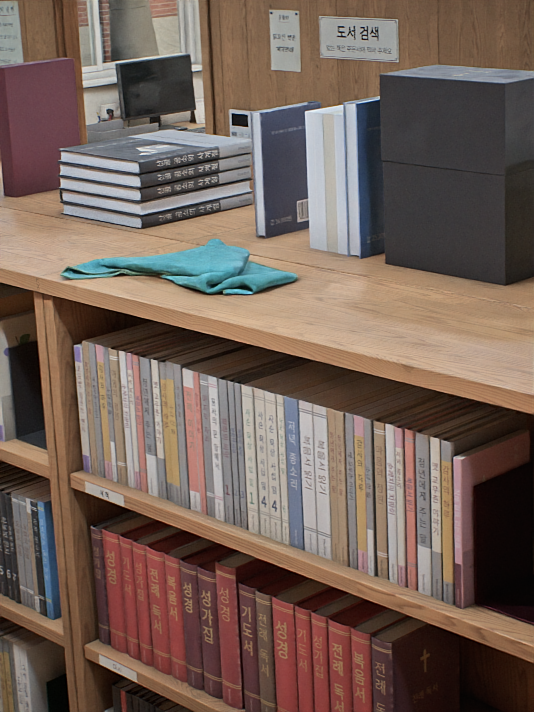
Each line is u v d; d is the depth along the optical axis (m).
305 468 2.078
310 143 2.408
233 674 2.282
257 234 2.548
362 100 2.352
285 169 2.538
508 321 2.015
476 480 1.904
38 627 2.594
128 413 2.329
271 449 2.116
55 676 2.736
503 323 2.007
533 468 2.119
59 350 2.379
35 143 2.970
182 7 10.072
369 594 2.009
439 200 2.235
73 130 3.024
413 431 1.927
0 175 3.197
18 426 2.589
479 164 2.168
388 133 2.273
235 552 2.284
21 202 2.914
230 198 2.762
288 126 2.526
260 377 2.158
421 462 1.926
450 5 5.174
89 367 2.370
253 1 5.814
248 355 2.259
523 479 1.961
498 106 2.123
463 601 1.927
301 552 2.111
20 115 2.937
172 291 2.236
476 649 2.269
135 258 2.366
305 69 5.703
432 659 2.106
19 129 2.941
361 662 2.084
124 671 2.443
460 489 1.887
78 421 2.427
